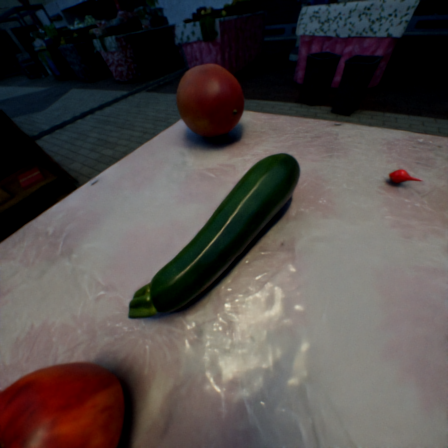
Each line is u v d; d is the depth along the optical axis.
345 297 0.130
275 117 0.339
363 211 0.177
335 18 2.055
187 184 0.234
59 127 2.829
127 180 0.256
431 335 0.110
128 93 3.722
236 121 0.263
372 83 2.355
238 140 0.296
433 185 0.190
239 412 0.098
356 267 0.143
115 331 0.131
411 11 1.745
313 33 2.246
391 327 0.115
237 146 0.284
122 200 0.228
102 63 5.369
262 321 0.126
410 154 0.227
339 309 0.125
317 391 0.100
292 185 0.156
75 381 0.078
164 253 0.171
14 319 0.144
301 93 2.402
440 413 0.088
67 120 3.034
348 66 1.703
